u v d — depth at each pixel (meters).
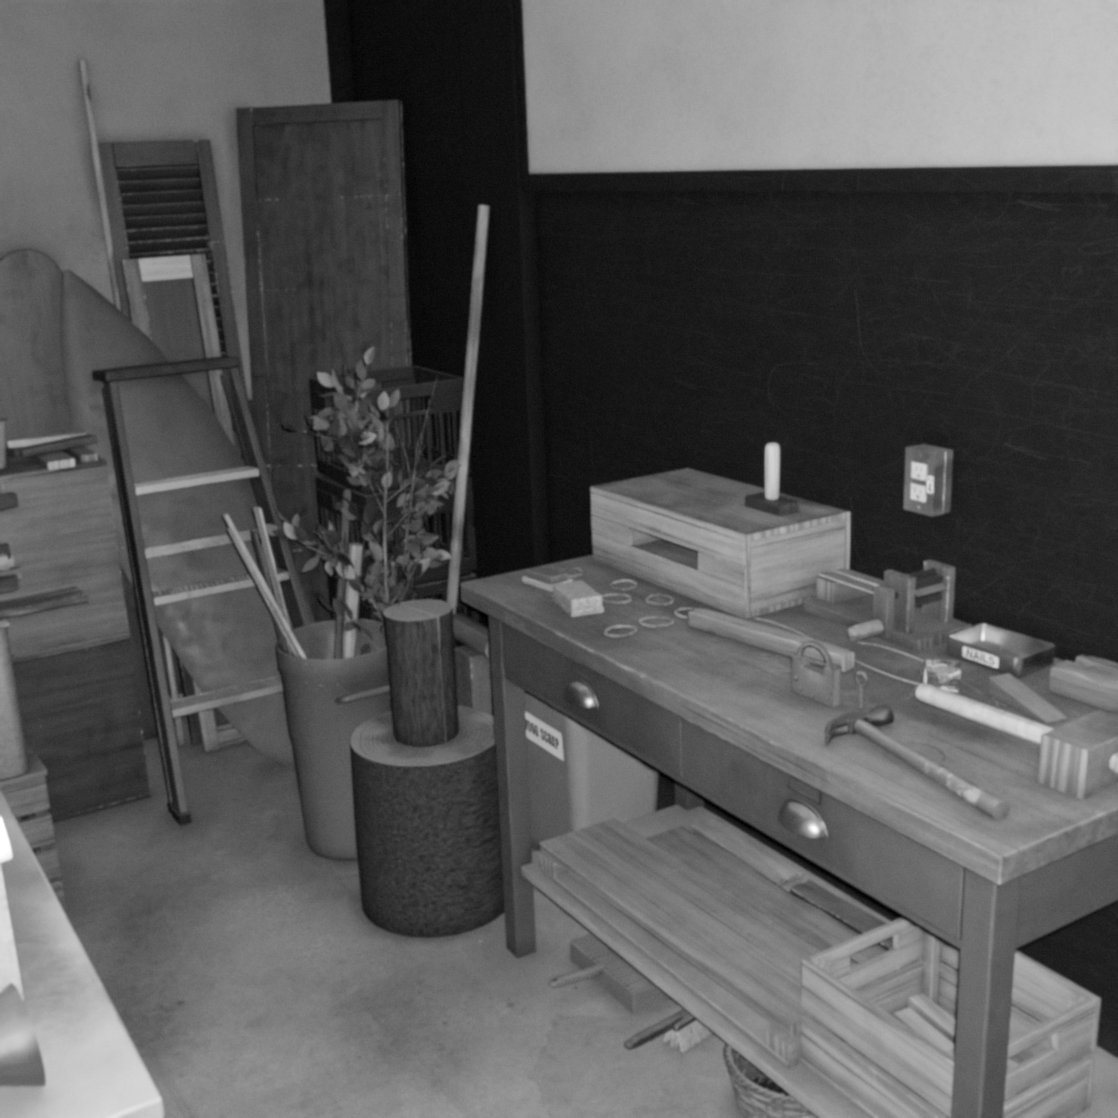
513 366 3.588
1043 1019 2.165
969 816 1.743
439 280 3.969
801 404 2.725
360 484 3.603
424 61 3.807
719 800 2.210
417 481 3.375
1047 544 2.265
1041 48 2.066
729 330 2.876
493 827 3.085
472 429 3.961
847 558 2.617
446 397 3.664
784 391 2.762
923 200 2.359
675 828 3.024
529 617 2.562
